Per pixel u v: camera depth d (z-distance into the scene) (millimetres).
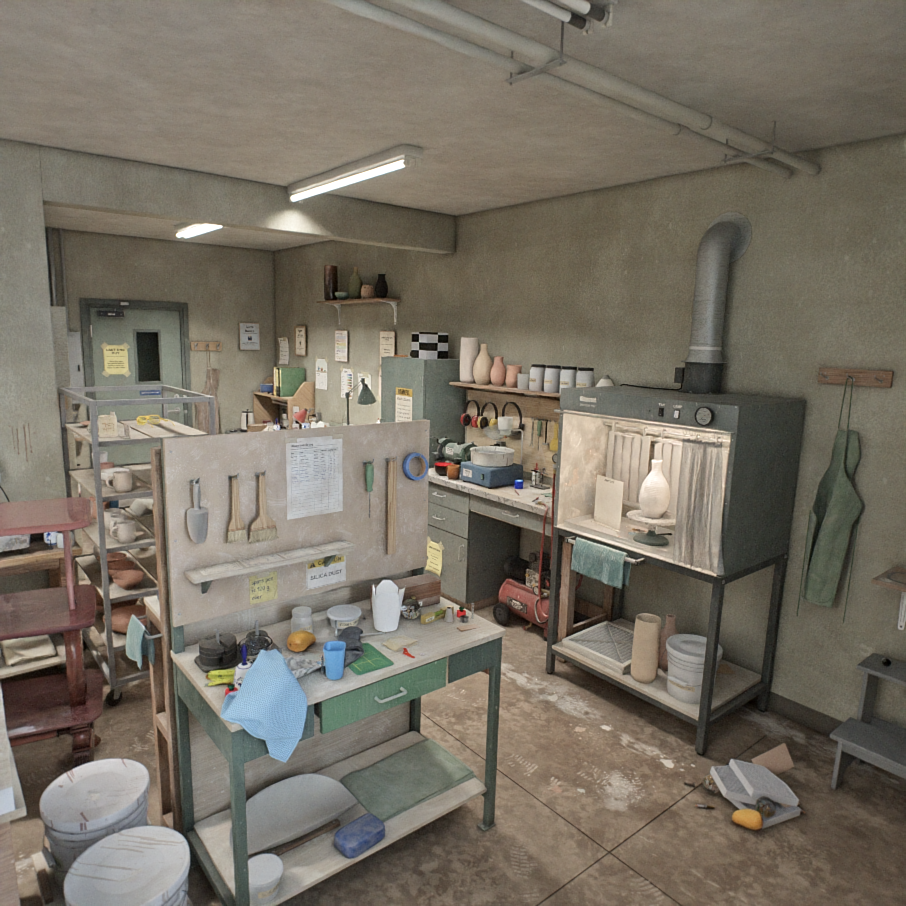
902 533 2830
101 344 6336
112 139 3102
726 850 2415
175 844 1890
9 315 3249
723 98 2378
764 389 3237
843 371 2936
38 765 2774
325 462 2338
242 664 1918
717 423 2763
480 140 2986
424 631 2339
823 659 3136
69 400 4613
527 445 4510
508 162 3348
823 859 2379
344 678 2003
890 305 2785
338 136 2981
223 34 1972
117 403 3022
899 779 2834
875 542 2916
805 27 1821
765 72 2136
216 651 2015
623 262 3798
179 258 6657
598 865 2333
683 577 3686
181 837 1910
